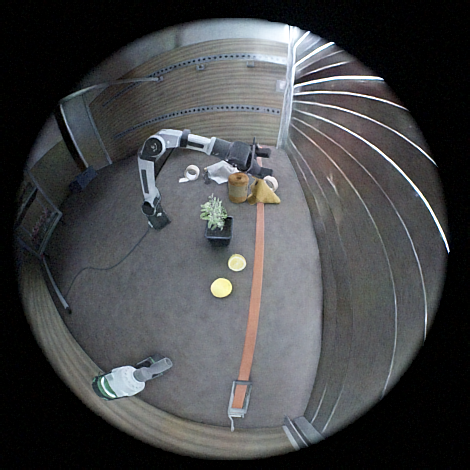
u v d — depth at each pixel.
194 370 0.275
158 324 0.356
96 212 0.689
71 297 0.329
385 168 0.124
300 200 0.663
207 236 0.454
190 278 0.452
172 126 1.004
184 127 1.026
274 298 0.409
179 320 0.370
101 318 0.323
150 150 0.260
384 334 0.083
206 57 0.336
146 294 0.411
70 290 0.349
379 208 0.170
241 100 0.747
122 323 0.334
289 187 0.724
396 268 0.110
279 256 0.492
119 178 0.938
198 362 0.293
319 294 0.401
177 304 0.400
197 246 0.520
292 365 0.271
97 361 0.193
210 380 0.256
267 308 0.392
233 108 0.826
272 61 0.328
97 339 0.260
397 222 0.115
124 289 0.412
